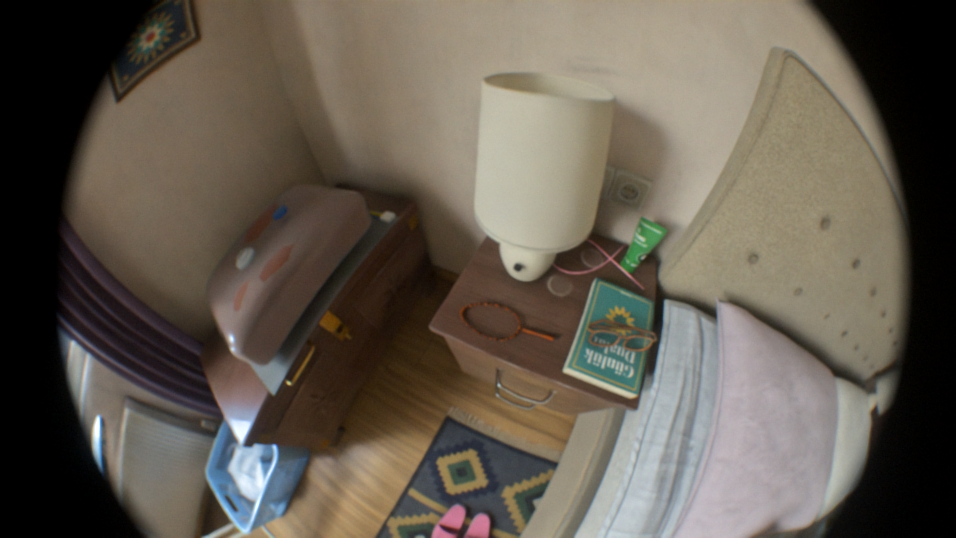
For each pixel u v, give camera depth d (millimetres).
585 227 318
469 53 358
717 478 155
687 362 344
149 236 258
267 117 569
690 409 293
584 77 317
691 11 116
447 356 964
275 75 492
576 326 431
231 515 253
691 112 258
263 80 460
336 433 711
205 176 429
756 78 124
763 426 151
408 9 292
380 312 796
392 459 718
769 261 261
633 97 302
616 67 274
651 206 450
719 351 307
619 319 405
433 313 1079
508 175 260
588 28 238
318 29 347
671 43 185
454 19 299
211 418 545
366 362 805
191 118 272
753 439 151
